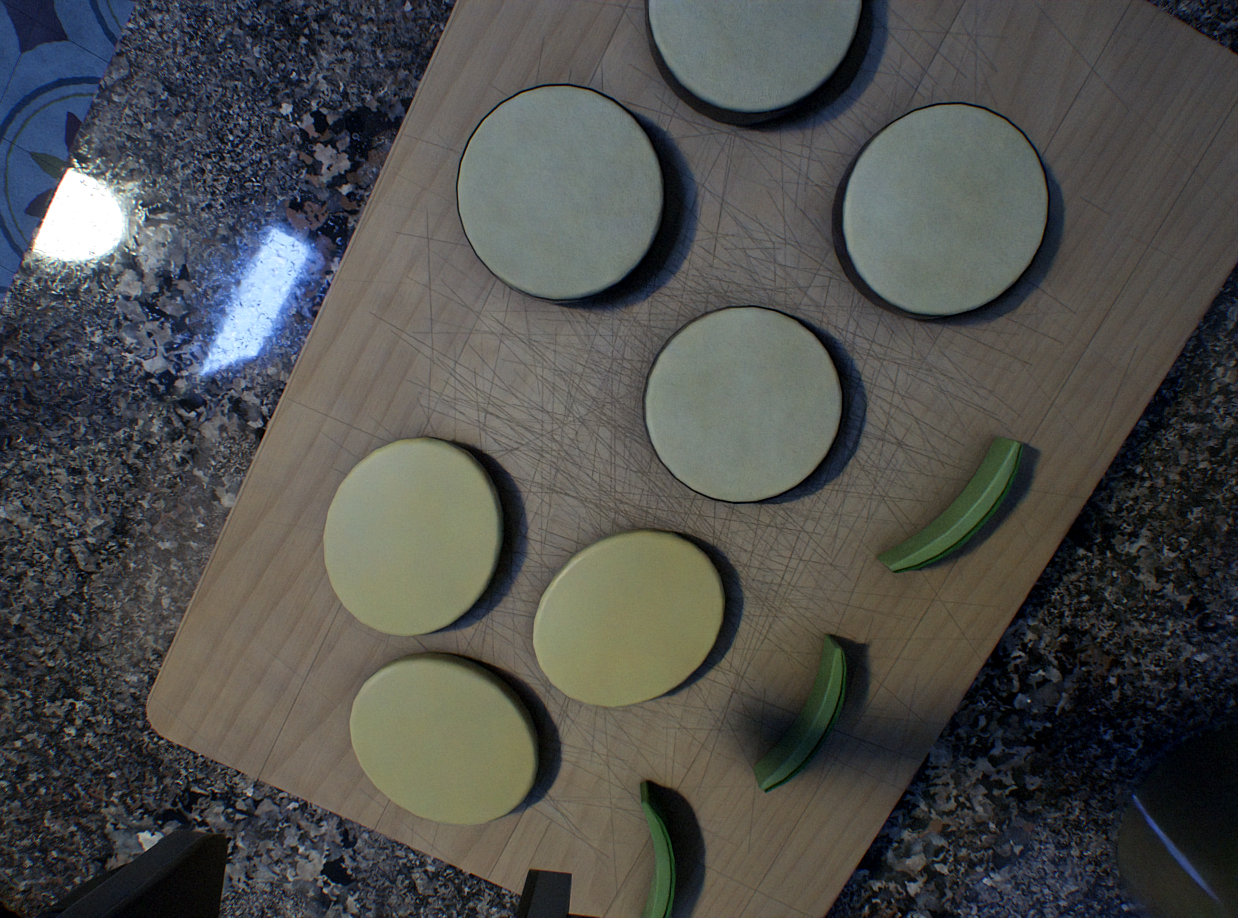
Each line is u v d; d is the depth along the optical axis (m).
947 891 0.239
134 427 0.212
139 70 0.196
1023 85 0.178
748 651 0.201
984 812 0.234
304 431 0.190
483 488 0.185
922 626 0.201
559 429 0.191
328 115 0.199
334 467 0.192
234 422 0.212
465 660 0.199
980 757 0.231
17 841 0.233
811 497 0.195
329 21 0.195
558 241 0.173
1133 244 0.185
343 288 0.185
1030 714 0.229
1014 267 0.175
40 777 0.229
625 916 0.214
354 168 0.201
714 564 0.197
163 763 0.229
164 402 0.211
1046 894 0.239
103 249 0.204
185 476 0.214
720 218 0.183
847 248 0.175
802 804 0.209
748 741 0.206
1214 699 0.229
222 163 0.200
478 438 0.191
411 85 0.198
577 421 0.191
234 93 0.198
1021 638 0.225
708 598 0.190
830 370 0.178
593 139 0.169
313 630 0.199
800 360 0.178
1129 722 0.230
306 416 0.190
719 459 0.182
